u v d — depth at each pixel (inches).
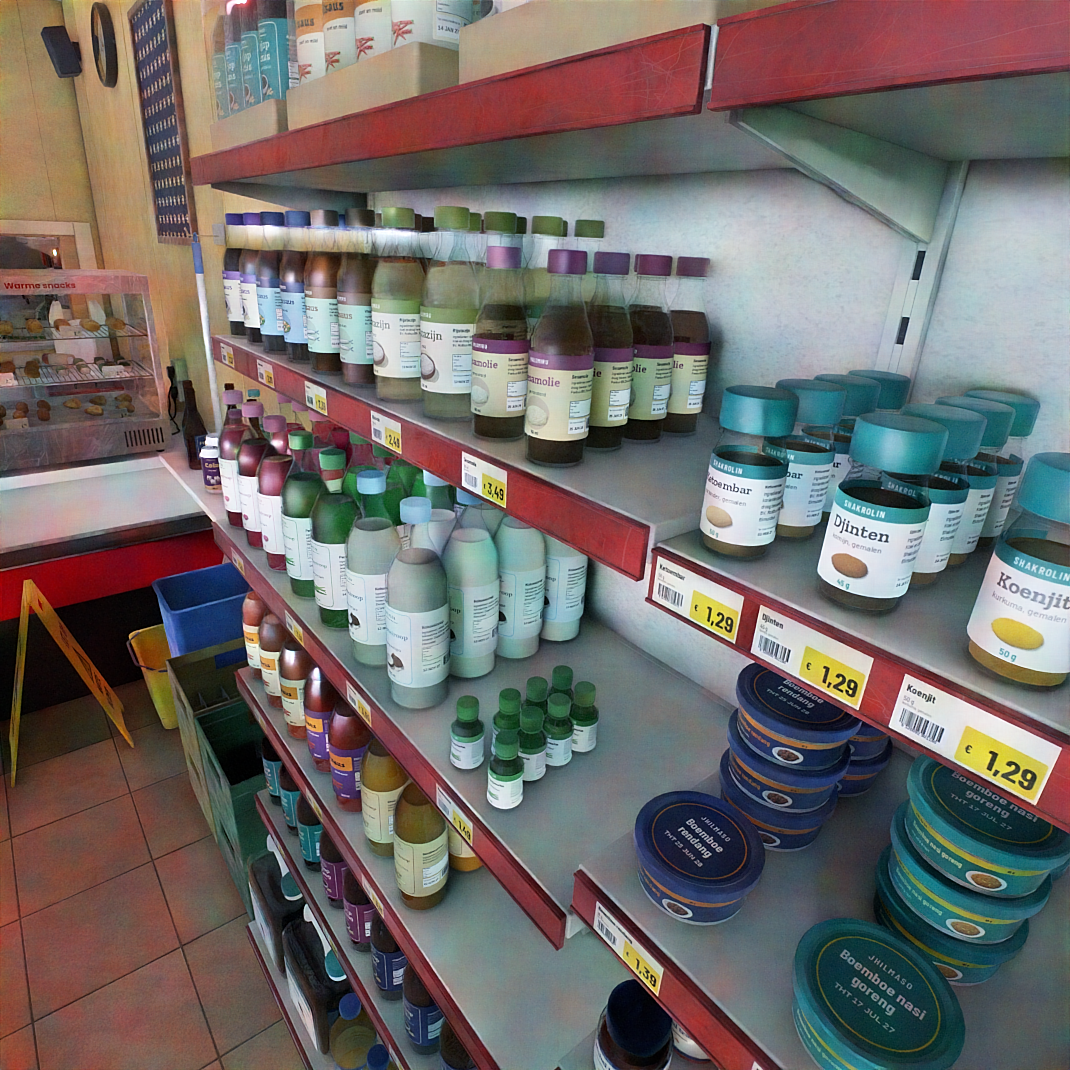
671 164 23.56
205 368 98.64
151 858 73.10
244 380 84.56
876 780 22.79
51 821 76.69
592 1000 29.87
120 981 60.52
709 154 20.75
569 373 18.73
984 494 14.72
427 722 28.08
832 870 19.28
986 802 15.67
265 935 55.85
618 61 13.85
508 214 24.09
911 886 16.21
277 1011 59.05
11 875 69.82
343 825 38.31
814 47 10.78
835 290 22.77
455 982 30.33
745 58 11.73
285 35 29.76
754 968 16.46
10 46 129.55
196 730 67.14
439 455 23.06
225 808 62.93
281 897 54.09
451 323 23.05
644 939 17.12
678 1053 23.10
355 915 42.28
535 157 23.71
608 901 18.11
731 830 18.61
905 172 17.63
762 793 19.26
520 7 17.02
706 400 27.91
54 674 94.14
